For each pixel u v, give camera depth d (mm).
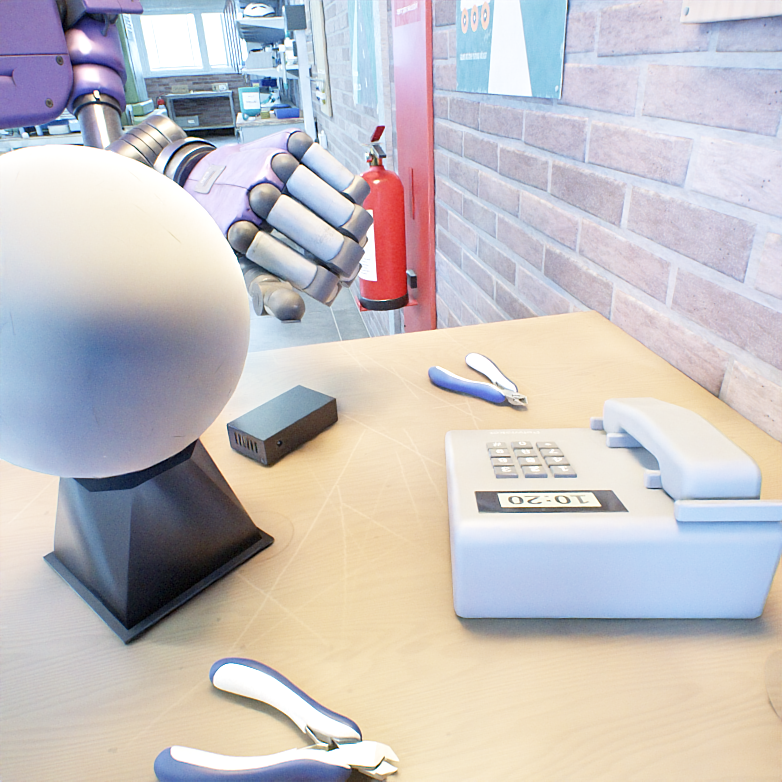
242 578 436
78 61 1136
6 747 334
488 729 330
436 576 429
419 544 458
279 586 428
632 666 360
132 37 7047
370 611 405
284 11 3922
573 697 344
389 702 347
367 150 2541
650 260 715
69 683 367
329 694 353
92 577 415
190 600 420
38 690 364
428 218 1627
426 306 1785
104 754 328
